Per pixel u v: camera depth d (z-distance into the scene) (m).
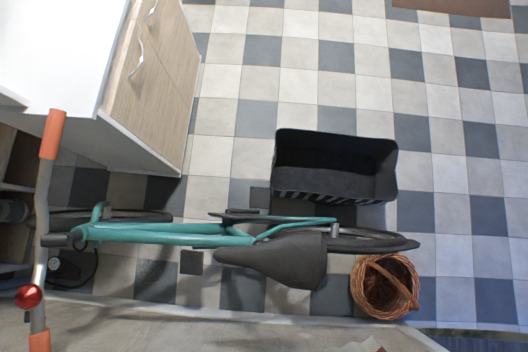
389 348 0.851
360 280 1.070
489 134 1.352
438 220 1.256
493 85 1.413
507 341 1.150
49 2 0.619
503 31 1.487
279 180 1.277
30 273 1.172
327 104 1.363
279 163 1.294
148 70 0.799
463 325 1.160
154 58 0.828
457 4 1.513
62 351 0.670
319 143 1.223
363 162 1.302
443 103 1.382
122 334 0.810
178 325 0.947
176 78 1.042
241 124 1.333
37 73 0.579
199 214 1.244
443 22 1.490
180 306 1.147
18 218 1.132
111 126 0.653
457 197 1.280
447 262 1.217
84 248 1.190
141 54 0.698
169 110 1.011
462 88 1.403
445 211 1.265
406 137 1.337
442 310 1.173
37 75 0.578
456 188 1.289
